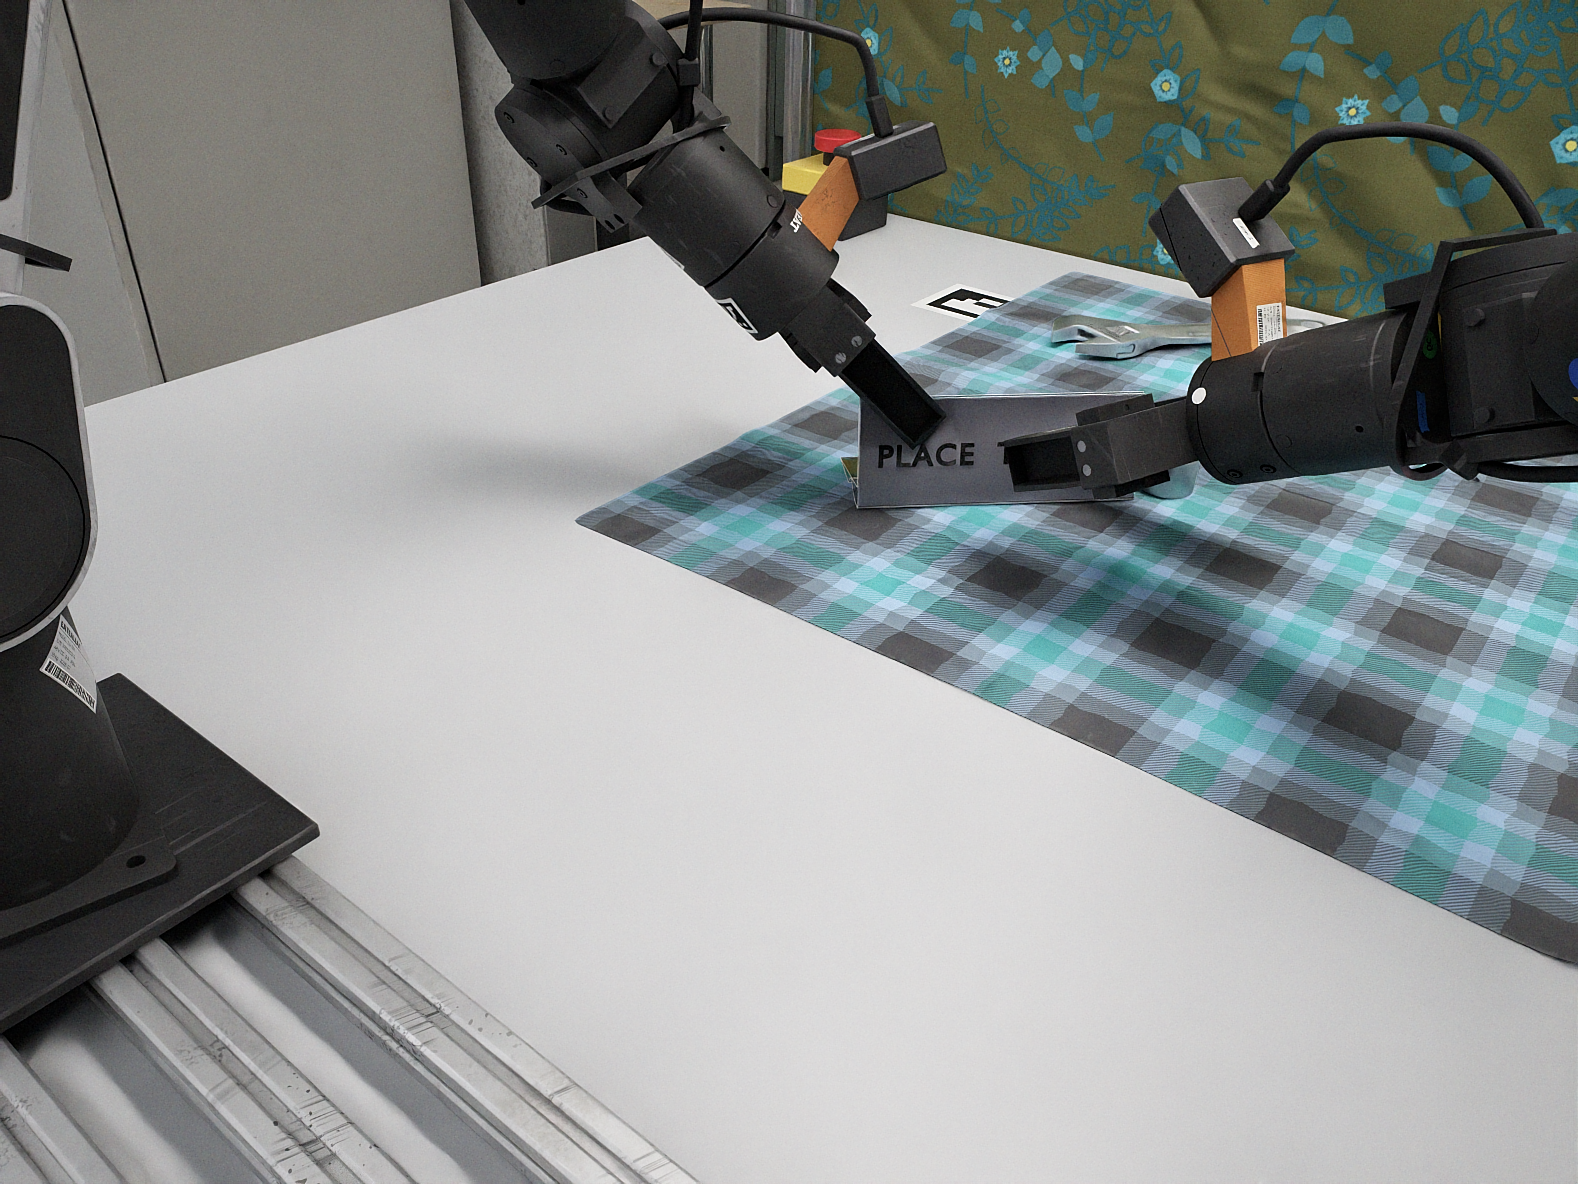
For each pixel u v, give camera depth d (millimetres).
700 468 671
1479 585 588
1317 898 413
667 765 462
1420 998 379
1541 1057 361
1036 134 1001
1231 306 492
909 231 1073
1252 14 864
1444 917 407
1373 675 522
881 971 382
